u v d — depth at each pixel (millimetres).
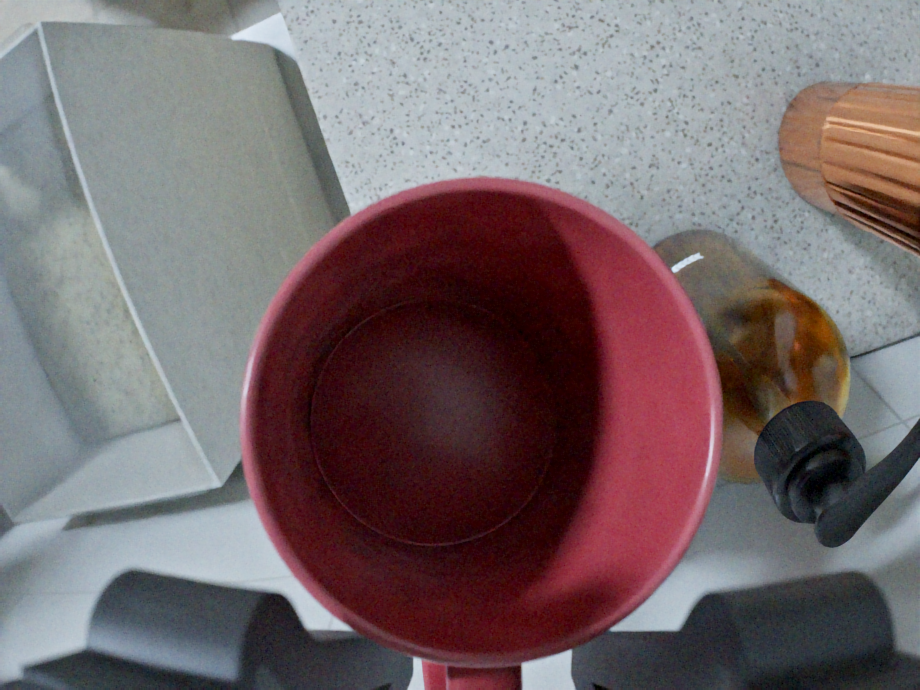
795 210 302
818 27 265
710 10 271
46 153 441
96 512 484
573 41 284
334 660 78
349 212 731
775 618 54
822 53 270
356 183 319
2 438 445
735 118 289
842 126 222
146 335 350
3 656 300
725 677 58
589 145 302
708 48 278
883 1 253
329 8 286
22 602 364
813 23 265
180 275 401
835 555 213
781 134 284
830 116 233
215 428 397
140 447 494
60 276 478
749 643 52
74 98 315
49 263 478
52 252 474
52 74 295
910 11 251
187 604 58
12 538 480
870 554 204
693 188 304
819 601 55
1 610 358
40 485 476
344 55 295
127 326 492
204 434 383
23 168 447
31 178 450
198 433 377
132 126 374
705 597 62
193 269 419
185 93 453
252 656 56
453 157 310
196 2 1036
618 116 295
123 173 357
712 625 59
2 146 441
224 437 404
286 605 65
